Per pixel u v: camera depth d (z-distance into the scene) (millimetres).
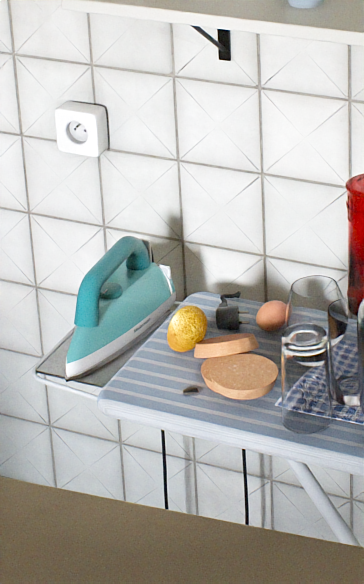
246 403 2424
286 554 335
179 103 2709
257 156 2683
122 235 2871
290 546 337
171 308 2887
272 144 2661
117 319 2590
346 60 2540
